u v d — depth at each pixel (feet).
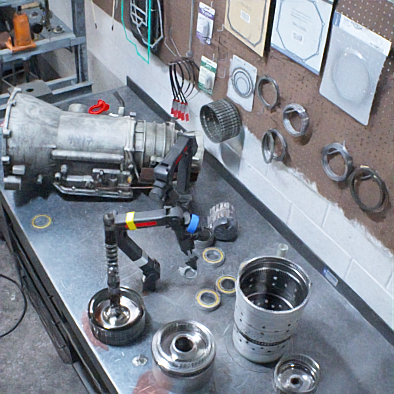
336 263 8.101
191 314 7.762
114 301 7.119
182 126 10.637
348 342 7.581
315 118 7.236
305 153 7.673
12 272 11.857
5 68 17.173
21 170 8.447
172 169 7.949
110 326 7.290
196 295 7.920
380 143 6.412
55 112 8.735
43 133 8.472
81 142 8.684
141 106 11.508
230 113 8.586
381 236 6.950
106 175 8.976
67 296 7.821
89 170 8.961
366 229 7.149
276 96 7.648
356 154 6.825
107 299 7.607
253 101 8.267
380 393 7.012
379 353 7.472
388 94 6.035
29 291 10.756
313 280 8.371
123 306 7.537
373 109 6.312
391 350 7.518
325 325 7.773
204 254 8.508
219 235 8.719
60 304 8.024
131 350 7.261
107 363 7.086
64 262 8.277
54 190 9.431
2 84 16.528
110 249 6.470
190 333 7.000
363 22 5.943
